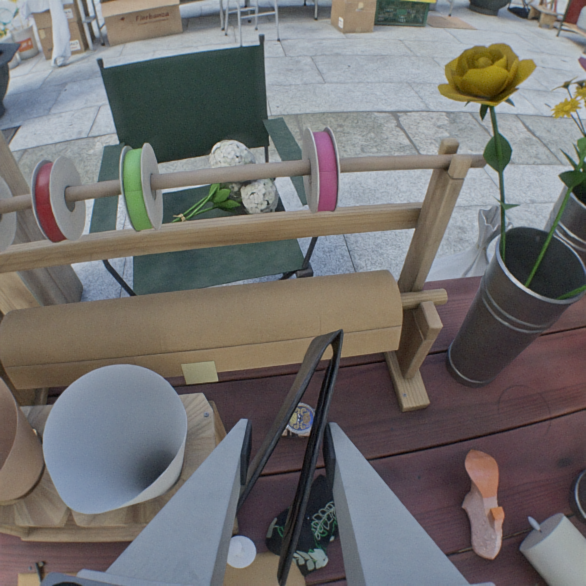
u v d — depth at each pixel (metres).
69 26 3.220
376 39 3.497
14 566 0.434
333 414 0.583
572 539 0.395
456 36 3.727
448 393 0.600
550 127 2.566
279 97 2.663
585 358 0.630
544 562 0.398
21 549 0.449
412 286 0.530
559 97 2.930
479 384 0.591
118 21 3.358
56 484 0.281
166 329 0.463
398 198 1.994
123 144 1.239
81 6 3.092
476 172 2.158
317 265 1.717
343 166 0.381
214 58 1.132
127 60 3.224
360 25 3.547
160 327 0.463
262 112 1.297
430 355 0.642
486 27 4.073
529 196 2.043
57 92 2.889
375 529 0.107
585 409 0.588
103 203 1.033
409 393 0.582
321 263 1.724
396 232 1.842
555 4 4.366
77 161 2.234
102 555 0.455
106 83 1.105
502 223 0.417
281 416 0.175
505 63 0.273
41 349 0.450
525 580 0.428
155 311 0.469
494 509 0.439
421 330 0.512
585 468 0.514
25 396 0.542
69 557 0.450
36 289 1.225
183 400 0.417
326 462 0.167
